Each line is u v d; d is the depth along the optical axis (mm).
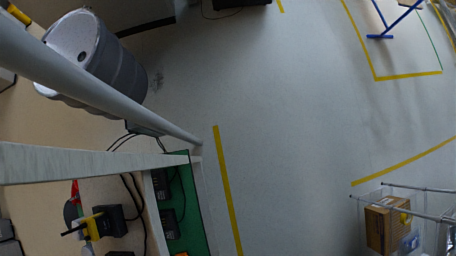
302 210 1654
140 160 429
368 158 1715
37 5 1003
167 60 1855
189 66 1844
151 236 505
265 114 1777
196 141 1393
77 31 1004
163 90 1811
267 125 1763
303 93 1806
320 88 1814
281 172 1705
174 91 1809
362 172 1696
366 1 2000
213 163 1718
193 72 1835
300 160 1719
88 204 516
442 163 1688
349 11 1962
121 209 507
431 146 1723
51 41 1001
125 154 363
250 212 1656
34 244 1545
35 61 160
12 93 1835
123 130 1758
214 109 1784
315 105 1790
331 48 1879
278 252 1597
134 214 514
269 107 1786
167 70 1840
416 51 1907
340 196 1667
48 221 1605
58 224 1606
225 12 1934
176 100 1797
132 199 521
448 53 1932
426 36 1957
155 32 1904
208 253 912
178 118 1773
